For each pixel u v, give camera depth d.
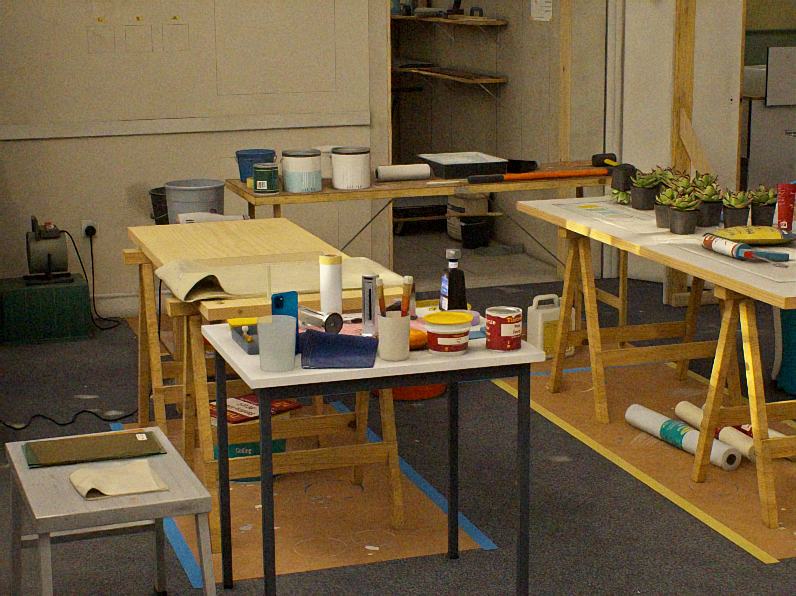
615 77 8.315
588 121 8.326
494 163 6.654
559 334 6.144
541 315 6.724
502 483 5.180
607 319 7.554
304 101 7.814
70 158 7.508
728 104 7.946
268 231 5.627
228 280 4.721
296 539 4.690
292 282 4.684
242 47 7.662
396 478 4.768
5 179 7.432
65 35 7.386
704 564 4.465
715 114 8.003
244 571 4.445
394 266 8.912
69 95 7.448
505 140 9.440
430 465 5.375
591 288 5.867
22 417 6.000
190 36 7.571
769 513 4.740
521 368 3.892
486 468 5.336
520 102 9.173
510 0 9.200
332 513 4.910
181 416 5.992
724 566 4.449
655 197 5.993
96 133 7.507
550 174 6.567
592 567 4.451
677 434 5.490
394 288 4.610
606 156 6.957
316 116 7.832
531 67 8.978
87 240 7.613
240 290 4.568
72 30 7.392
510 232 9.475
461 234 9.475
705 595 4.246
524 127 9.144
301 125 7.817
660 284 8.365
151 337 5.426
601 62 8.281
